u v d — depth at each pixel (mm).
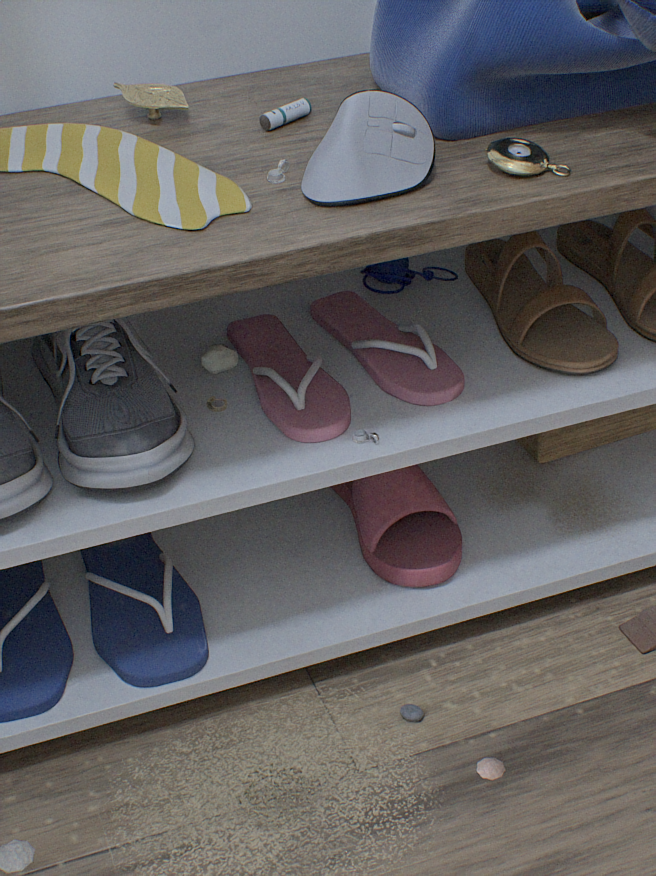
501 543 1370
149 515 1114
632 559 1345
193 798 1189
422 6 1179
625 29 1161
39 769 1222
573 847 1133
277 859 1135
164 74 1285
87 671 1247
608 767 1200
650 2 1139
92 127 1197
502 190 1074
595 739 1226
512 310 1322
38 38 1227
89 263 1003
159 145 1168
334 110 1214
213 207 1062
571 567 1337
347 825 1160
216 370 1267
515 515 1404
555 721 1245
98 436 1111
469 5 1105
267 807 1175
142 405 1139
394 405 1224
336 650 1270
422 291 1385
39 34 1226
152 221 1050
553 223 1079
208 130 1189
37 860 1142
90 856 1143
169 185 1093
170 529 1407
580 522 1391
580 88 1174
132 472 1103
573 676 1289
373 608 1301
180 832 1160
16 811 1184
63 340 1186
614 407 1228
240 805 1181
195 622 1274
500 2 1080
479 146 1142
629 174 1090
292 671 1308
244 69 1310
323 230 1031
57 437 1158
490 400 1225
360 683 1292
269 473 1151
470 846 1138
